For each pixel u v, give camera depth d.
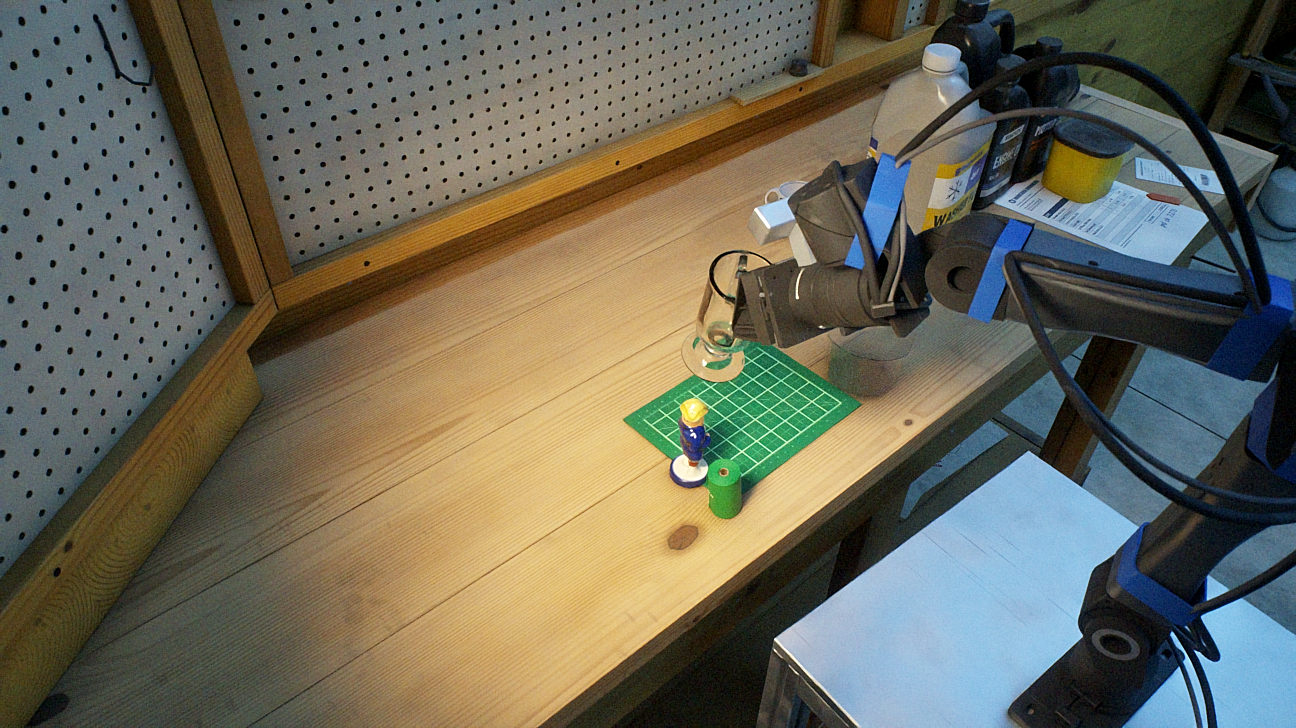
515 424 1.069
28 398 0.749
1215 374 2.698
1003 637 0.897
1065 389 0.544
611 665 0.835
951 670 0.868
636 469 1.019
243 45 0.985
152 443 0.877
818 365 1.161
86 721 0.784
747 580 0.946
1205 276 0.608
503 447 1.040
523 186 1.238
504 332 1.197
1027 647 0.889
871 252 0.679
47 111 0.731
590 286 1.279
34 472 0.765
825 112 1.714
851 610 0.917
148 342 0.888
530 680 0.822
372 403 1.090
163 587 0.888
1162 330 0.597
